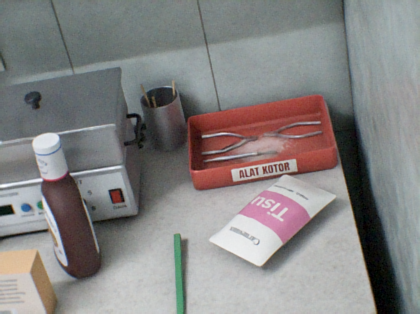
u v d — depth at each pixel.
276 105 1.671
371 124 1.446
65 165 1.368
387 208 1.406
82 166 1.467
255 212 1.418
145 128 1.757
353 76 1.632
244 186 1.561
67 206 1.368
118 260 1.467
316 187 1.479
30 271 1.317
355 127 1.768
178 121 1.661
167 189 1.592
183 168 1.632
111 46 1.648
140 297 1.391
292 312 1.312
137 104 1.724
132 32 1.633
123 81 1.693
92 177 1.482
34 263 1.335
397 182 1.220
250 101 1.727
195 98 1.719
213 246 1.454
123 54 1.659
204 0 1.599
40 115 1.473
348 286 1.333
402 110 1.057
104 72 1.547
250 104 1.731
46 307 1.366
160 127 1.653
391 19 1.028
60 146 1.349
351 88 1.715
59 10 1.603
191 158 1.594
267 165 1.541
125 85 1.698
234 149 1.645
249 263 1.408
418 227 1.081
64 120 1.448
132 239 1.502
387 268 1.568
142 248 1.480
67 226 1.374
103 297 1.406
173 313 1.352
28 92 1.539
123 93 1.566
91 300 1.405
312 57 1.673
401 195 1.199
